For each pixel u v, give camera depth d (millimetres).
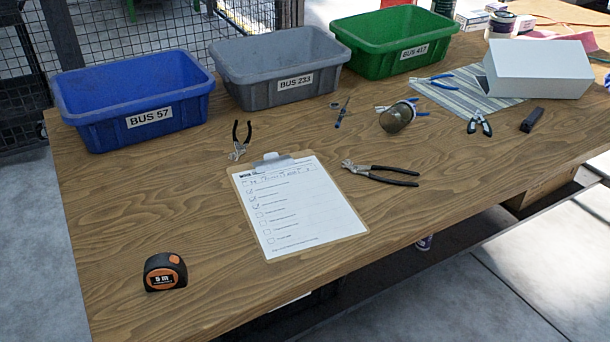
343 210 957
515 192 1049
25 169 2416
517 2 2054
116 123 1084
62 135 1198
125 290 802
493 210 1862
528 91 1317
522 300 1749
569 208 2161
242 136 1193
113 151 1139
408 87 1408
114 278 824
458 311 1712
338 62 1291
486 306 1729
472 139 1177
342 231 908
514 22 1599
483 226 1789
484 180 1043
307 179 1041
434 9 1679
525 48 1322
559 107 1306
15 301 1752
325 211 954
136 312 767
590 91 1382
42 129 2562
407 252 1681
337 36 1501
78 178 1054
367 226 921
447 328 1655
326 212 952
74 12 4391
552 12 1948
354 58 1464
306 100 1348
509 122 1242
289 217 940
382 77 1450
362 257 870
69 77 1206
